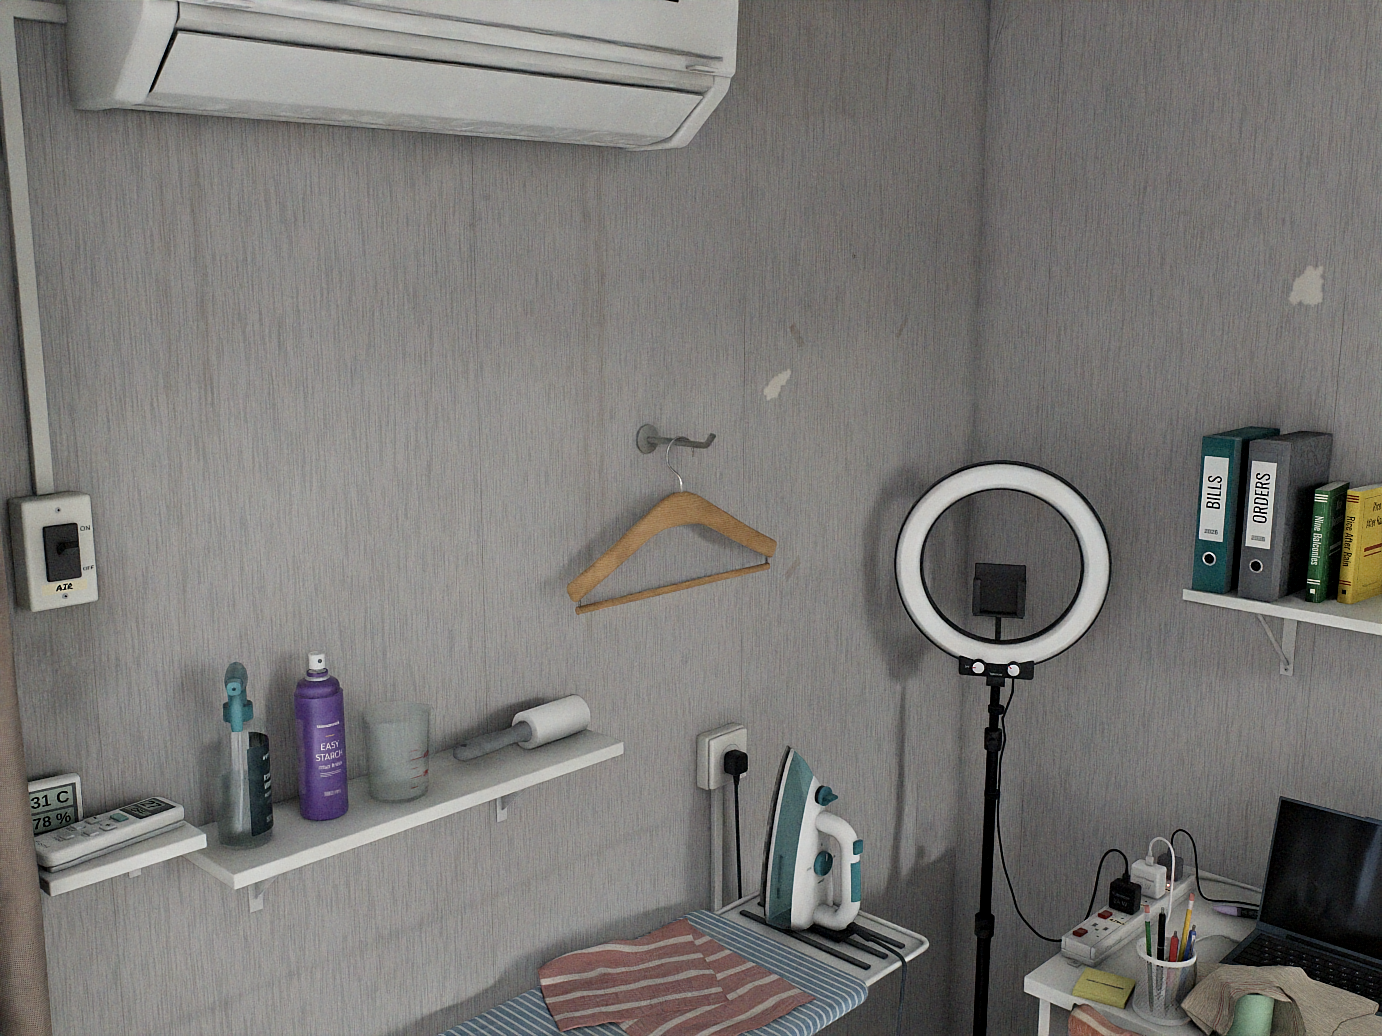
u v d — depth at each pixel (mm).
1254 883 2431
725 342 2159
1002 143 2582
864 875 2641
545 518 1938
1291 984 1997
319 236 1626
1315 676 2308
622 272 1982
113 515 1492
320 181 1618
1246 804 2422
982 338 2668
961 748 2832
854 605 2500
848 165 2321
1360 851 2129
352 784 1742
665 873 2223
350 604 1725
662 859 2213
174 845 1449
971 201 2600
